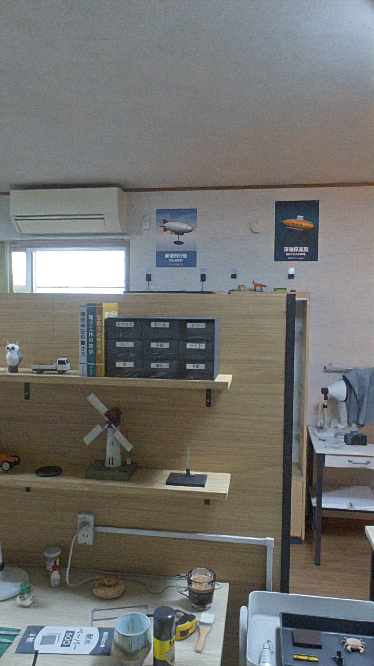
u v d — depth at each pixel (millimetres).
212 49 1605
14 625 1293
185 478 1411
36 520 1586
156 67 1732
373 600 1866
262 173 3128
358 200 3354
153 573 1536
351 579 2813
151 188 3551
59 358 1464
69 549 1575
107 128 2344
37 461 1574
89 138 2490
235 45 1579
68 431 1553
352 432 2986
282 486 1461
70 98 2002
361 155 2731
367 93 1928
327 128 2317
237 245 3493
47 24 1468
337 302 3412
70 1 1355
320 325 3438
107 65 1720
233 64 1705
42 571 1554
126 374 1429
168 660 1111
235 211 3482
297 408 3474
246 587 1494
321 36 1521
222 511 1492
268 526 1474
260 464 1467
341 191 3367
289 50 1607
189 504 1507
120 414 1477
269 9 1383
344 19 1428
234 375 1464
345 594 2667
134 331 1493
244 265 3494
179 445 1501
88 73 1781
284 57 1653
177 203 3541
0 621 1308
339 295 3407
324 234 3400
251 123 2262
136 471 1492
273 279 3469
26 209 3458
